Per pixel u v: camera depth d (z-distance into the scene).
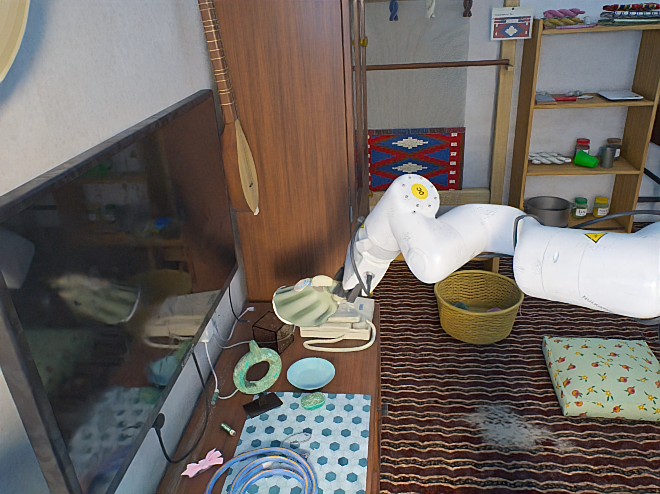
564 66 2.949
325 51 1.368
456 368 2.133
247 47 1.383
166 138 0.901
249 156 1.410
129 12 0.997
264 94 1.432
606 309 0.556
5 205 0.531
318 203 1.554
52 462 0.613
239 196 1.345
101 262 0.700
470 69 3.006
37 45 0.739
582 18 2.837
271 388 1.299
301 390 1.286
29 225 0.562
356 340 1.457
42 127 0.749
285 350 1.434
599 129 3.076
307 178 1.523
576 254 0.562
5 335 0.536
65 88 0.802
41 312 0.580
